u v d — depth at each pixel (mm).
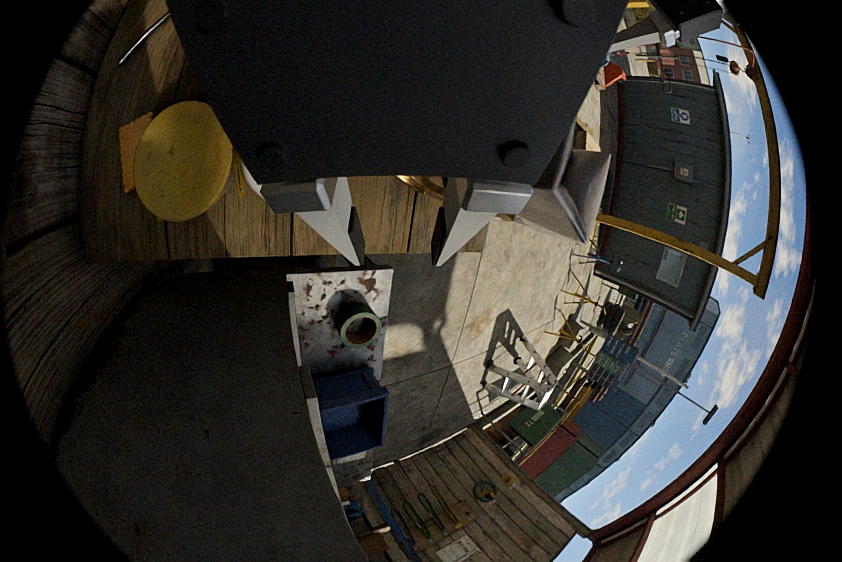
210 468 81
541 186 794
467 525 1470
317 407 188
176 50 86
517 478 2062
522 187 56
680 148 1770
